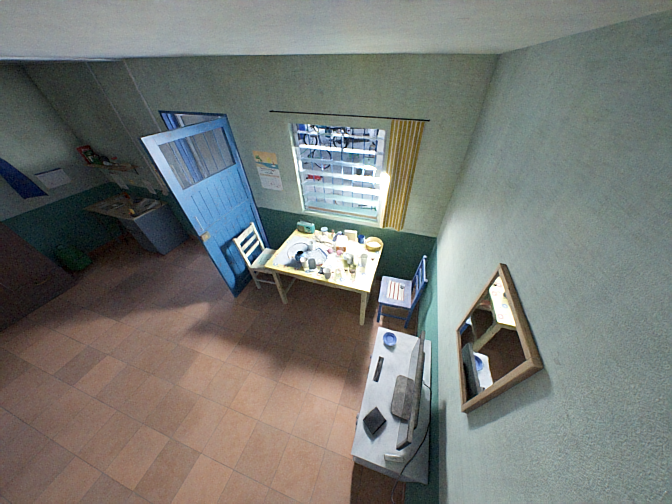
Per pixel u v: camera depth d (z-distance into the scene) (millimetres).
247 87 1939
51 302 2778
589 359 396
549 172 628
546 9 401
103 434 1772
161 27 611
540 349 524
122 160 3078
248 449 1722
